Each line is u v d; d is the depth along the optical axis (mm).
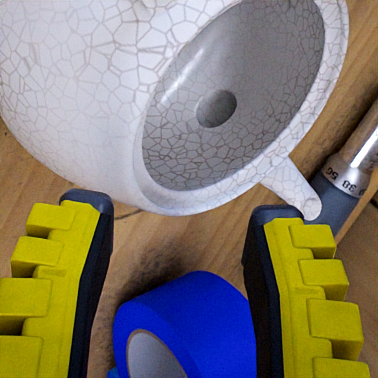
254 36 294
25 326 137
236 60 298
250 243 167
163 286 393
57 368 130
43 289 143
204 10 182
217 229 428
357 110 450
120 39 185
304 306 145
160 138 290
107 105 189
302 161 444
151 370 415
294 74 271
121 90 186
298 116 251
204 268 447
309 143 436
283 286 150
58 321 138
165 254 407
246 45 296
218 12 184
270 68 285
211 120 305
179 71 300
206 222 415
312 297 147
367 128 434
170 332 351
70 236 156
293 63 273
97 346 421
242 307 366
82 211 163
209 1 183
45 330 136
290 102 267
